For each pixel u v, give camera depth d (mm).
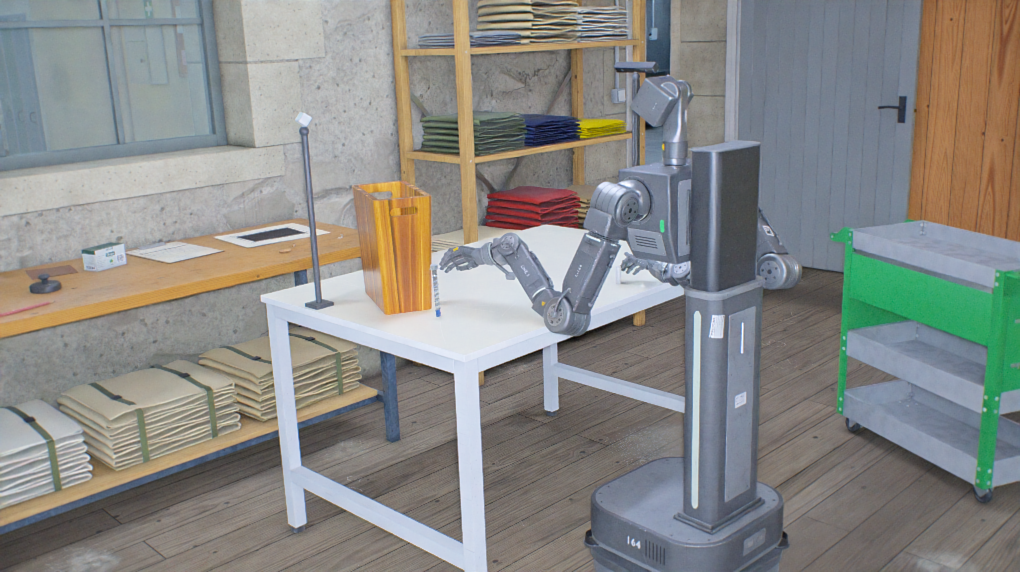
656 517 2580
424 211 2601
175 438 3229
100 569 2900
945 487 3217
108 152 3662
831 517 3049
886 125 5572
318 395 3629
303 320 2775
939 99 5537
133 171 3512
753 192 2398
